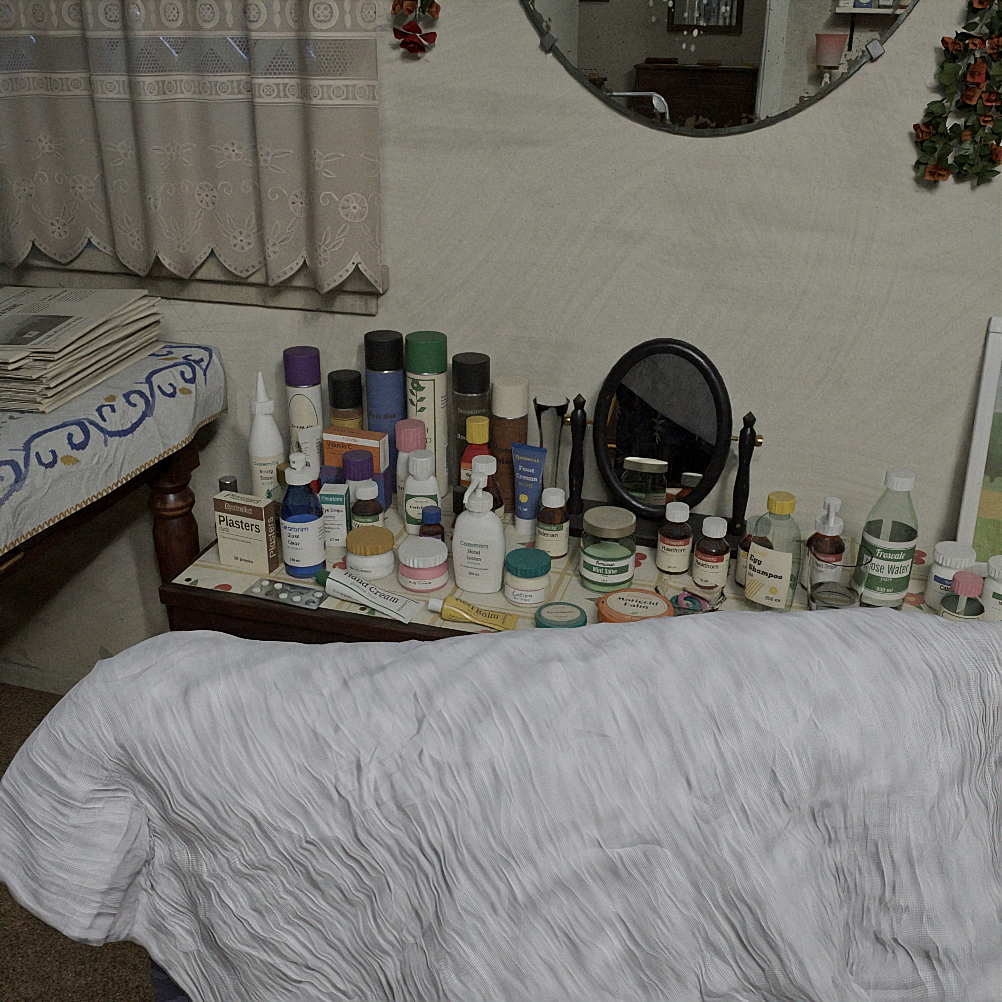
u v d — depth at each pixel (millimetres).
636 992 561
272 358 1658
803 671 551
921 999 550
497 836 540
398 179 1487
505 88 1397
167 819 623
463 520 1300
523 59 1376
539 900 545
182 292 1640
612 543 1461
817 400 1447
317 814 577
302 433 1559
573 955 553
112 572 1930
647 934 549
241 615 1321
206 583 1349
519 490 1467
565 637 586
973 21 1192
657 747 545
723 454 1403
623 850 541
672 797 541
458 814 551
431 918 568
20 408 1259
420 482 1444
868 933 561
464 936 553
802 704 539
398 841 569
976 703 573
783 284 1398
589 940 550
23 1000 1438
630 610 1226
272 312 1626
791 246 1376
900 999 557
